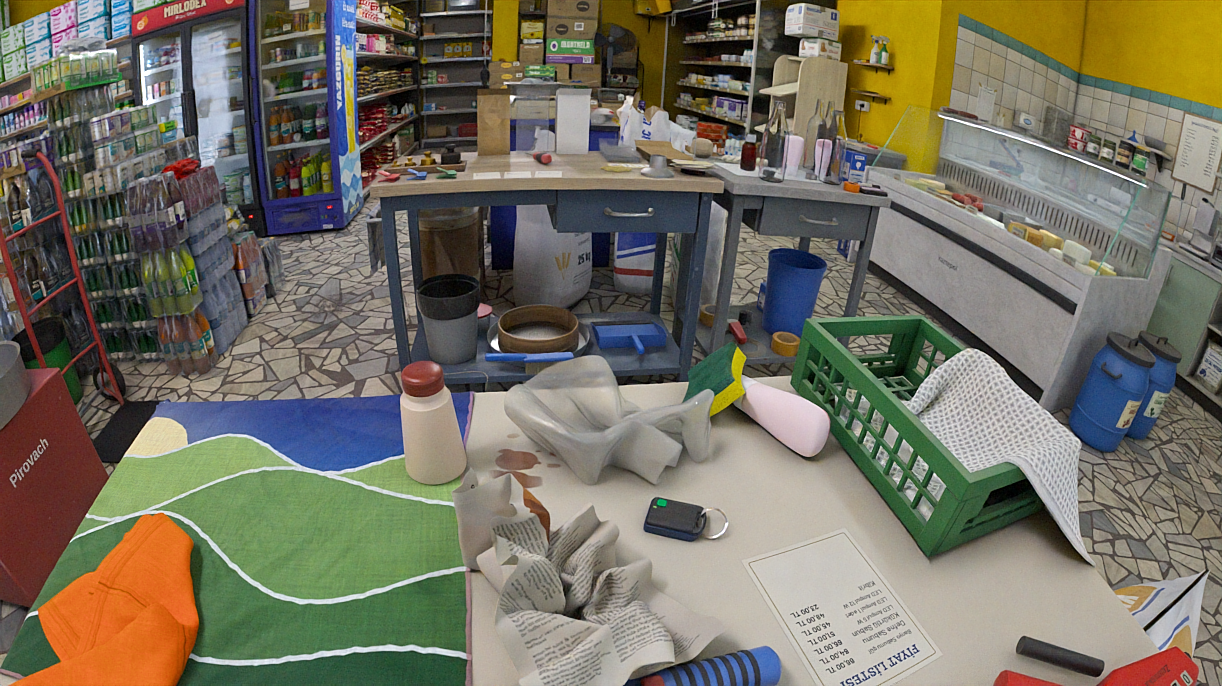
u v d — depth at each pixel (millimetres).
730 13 5561
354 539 425
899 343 666
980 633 343
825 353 584
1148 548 1201
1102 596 346
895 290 3171
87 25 2305
